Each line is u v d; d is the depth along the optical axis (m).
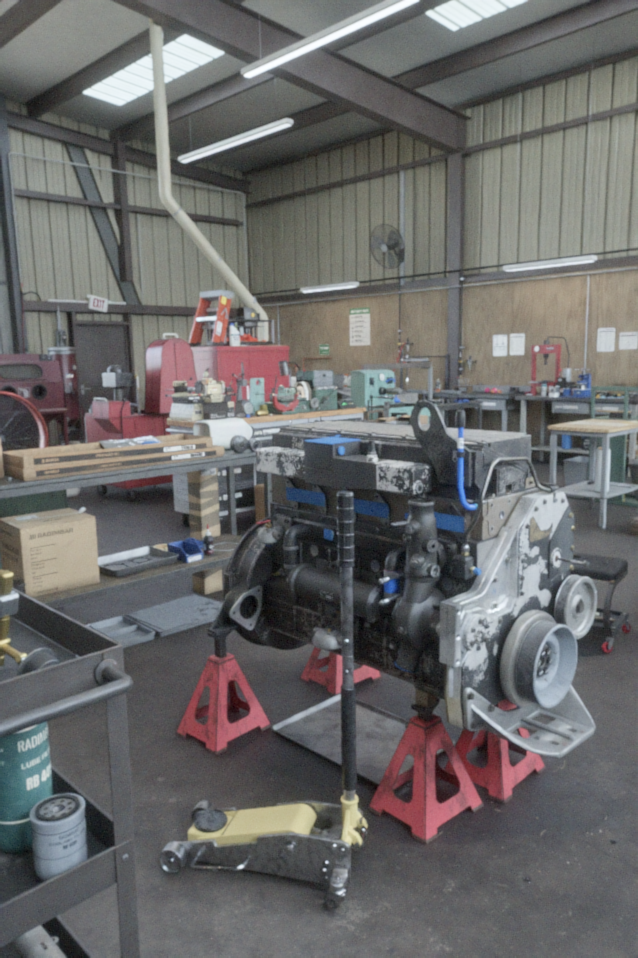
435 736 2.393
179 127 12.023
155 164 12.816
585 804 2.478
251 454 4.277
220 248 14.015
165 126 7.661
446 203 11.090
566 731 2.285
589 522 6.481
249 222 14.313
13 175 11.354
